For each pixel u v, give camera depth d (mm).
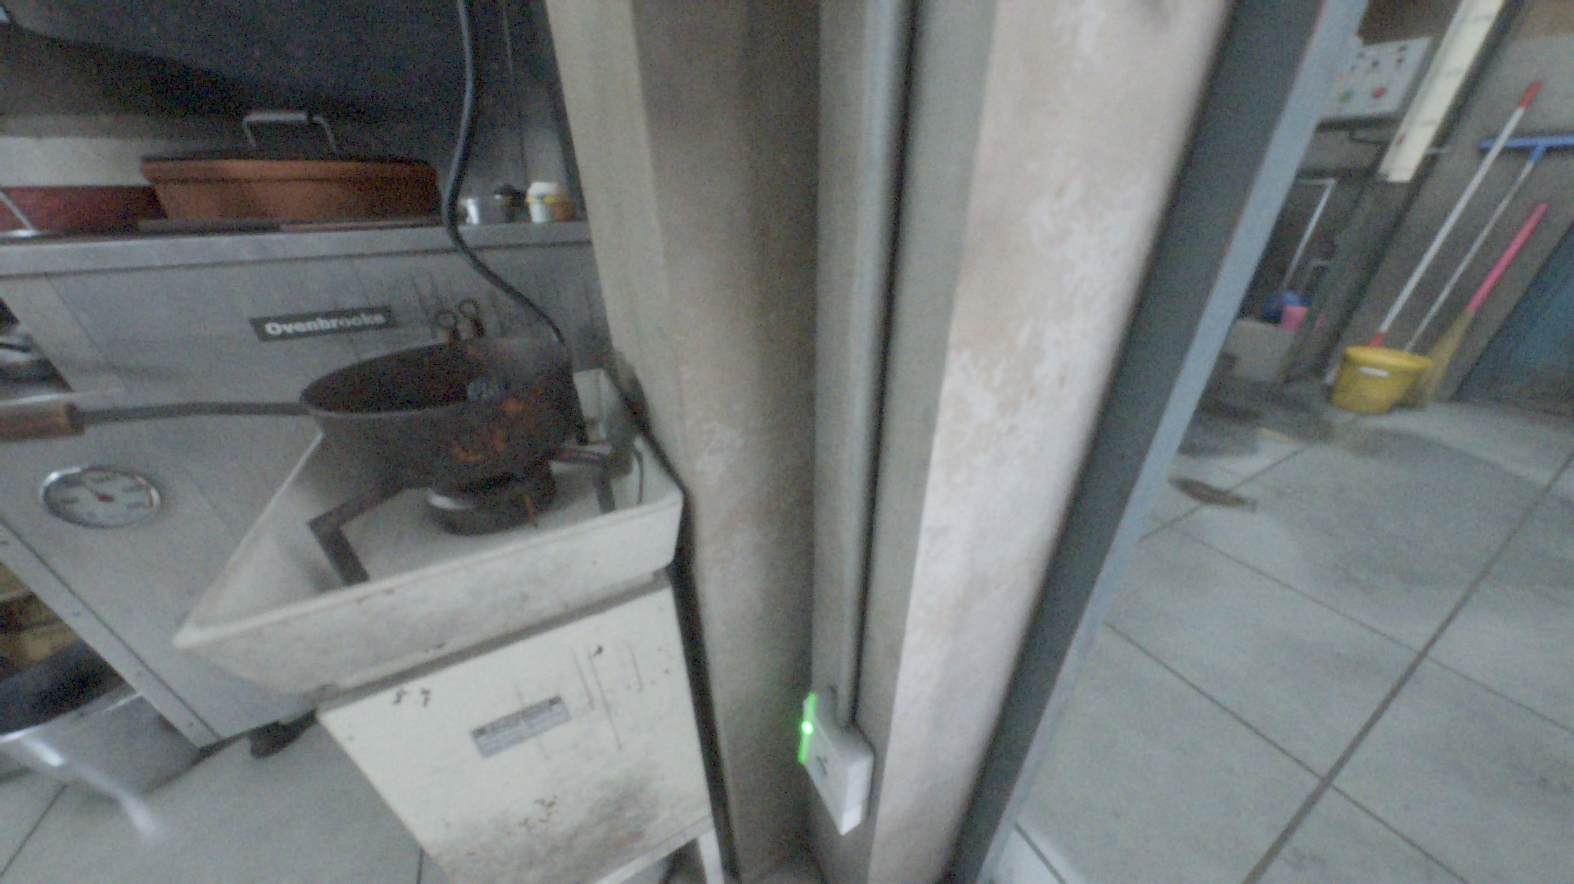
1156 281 323
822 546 470
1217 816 836
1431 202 2282
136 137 1067
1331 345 2660
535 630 390
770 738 602
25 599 955
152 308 613
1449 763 908
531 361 496
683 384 348
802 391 400
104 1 979
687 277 316
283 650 284
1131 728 972
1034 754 559
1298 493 1699
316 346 704
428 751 384
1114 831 818
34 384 644
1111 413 371
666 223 297
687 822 609
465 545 419
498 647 376
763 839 709
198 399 668
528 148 1402
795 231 339
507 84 1323
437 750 387
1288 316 2437
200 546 737
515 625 387
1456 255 2256
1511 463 1872
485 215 763
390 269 708
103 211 724
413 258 715
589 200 469
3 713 805
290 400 716
